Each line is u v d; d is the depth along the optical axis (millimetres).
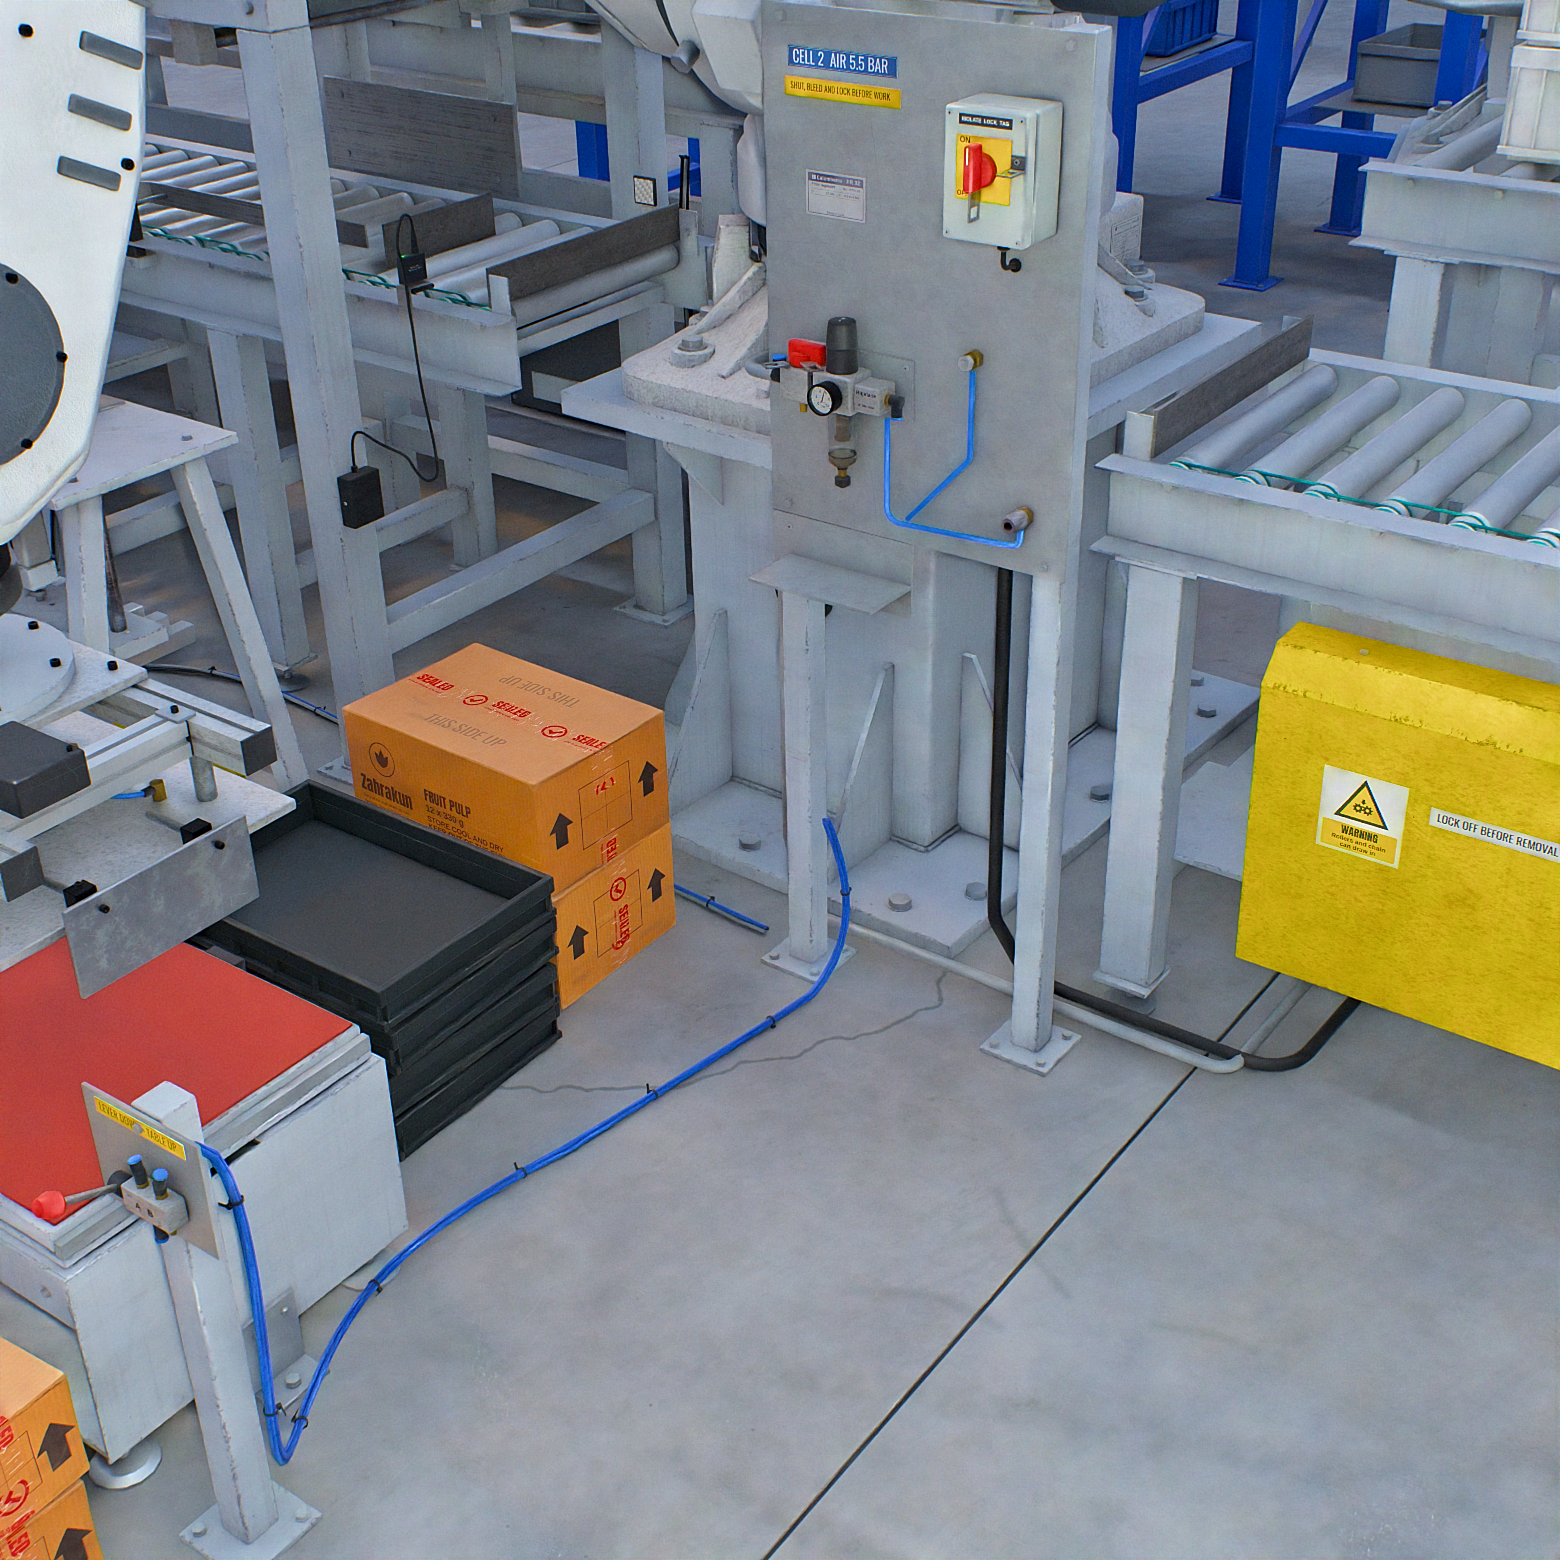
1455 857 2541
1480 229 3217
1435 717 2483
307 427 3418
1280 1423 2382
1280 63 5973
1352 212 6765
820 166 2552
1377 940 2666
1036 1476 2321
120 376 4547
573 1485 2321
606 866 3095
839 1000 3117
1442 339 3314
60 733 2289
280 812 2141
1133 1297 2561
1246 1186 2736
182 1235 2010
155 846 2075
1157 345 3404
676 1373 2464
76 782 1952
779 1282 2594
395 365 3482
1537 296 3701
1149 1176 2756
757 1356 2486
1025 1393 2427
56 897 1995
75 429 1920
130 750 2033
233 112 8769
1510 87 3210
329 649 3640
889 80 2443
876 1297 2568
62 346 1873
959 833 3477
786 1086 2937
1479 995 2612
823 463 2745
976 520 2635
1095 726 3789
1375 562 2578
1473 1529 2251
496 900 2938
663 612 4306
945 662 3292
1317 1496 2291
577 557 4034
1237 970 3167
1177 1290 2571
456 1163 2805
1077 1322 2526
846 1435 2377
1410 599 2571
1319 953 2731
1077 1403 2413
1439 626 2526
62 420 1907
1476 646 2524
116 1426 2276
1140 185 7422
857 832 3368
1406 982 2669
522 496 4926
